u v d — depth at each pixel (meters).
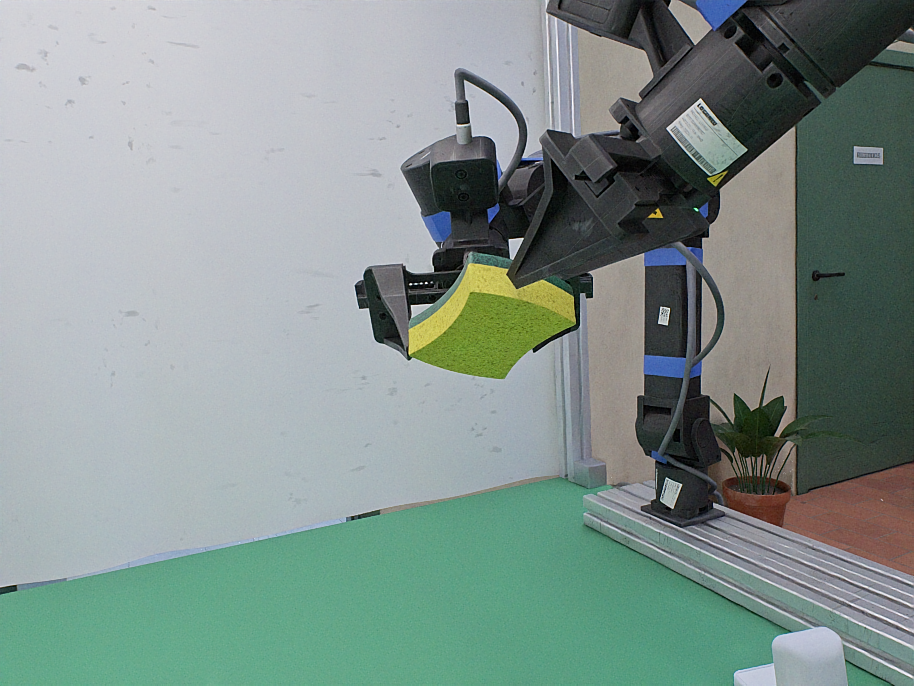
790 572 0.652
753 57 0.282
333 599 0.732
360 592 0.745
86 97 0.811
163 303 0.859
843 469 3.324
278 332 0.920
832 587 0.618
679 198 0.323
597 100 2.530
